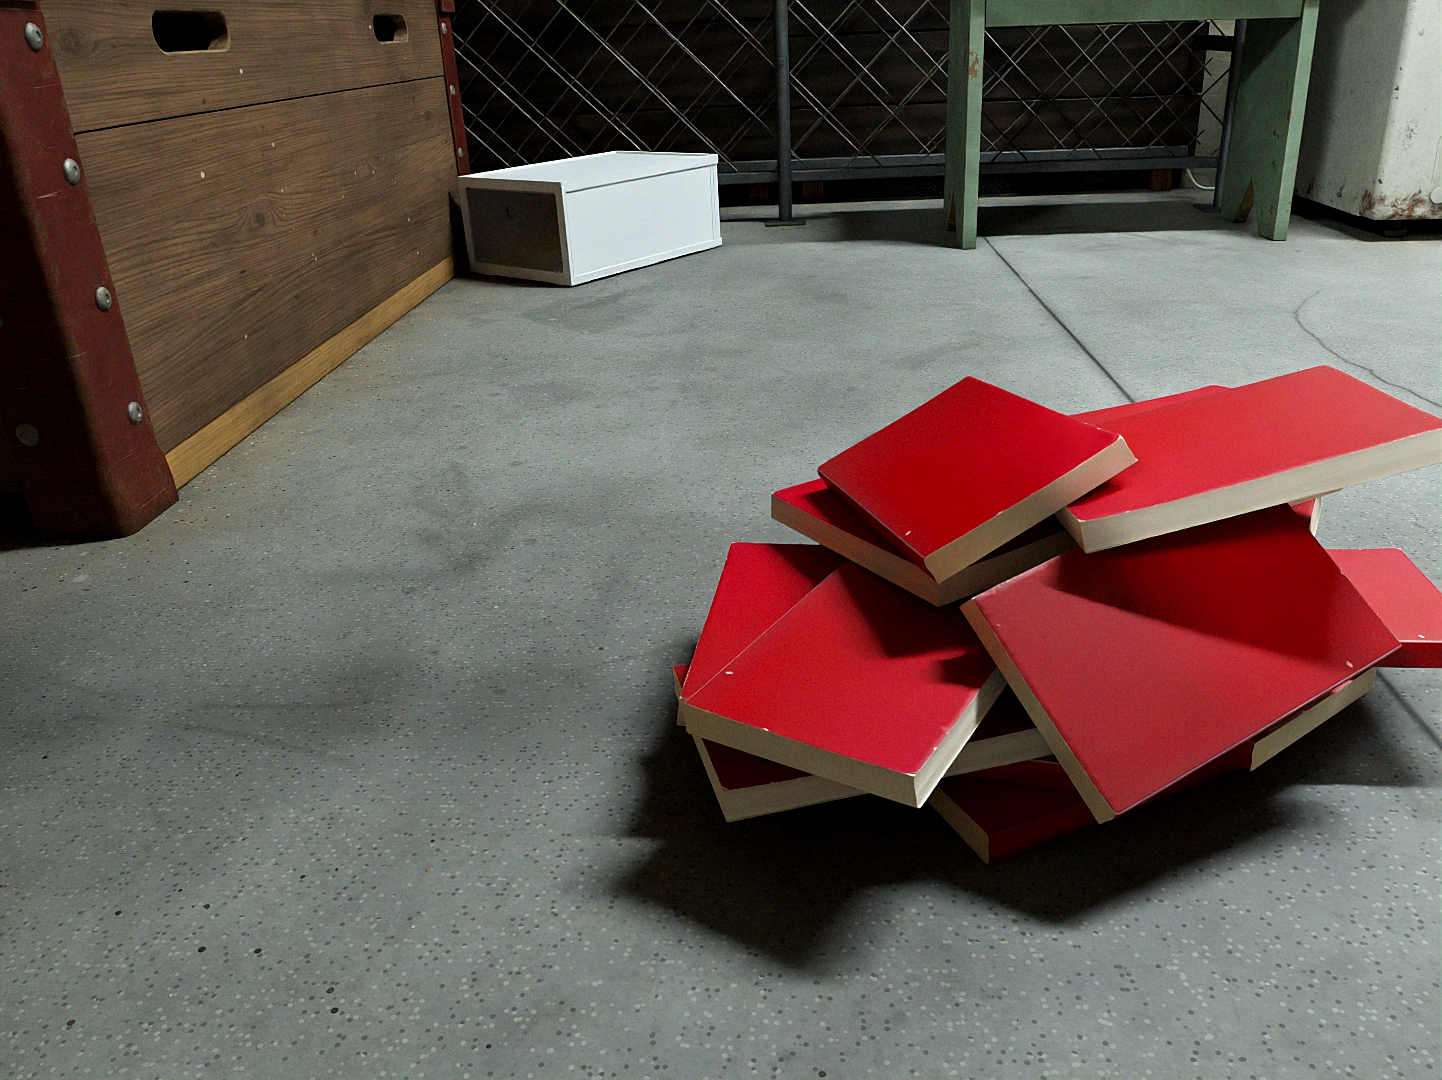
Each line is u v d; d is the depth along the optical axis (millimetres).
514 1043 427
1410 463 495
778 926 477
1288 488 500
